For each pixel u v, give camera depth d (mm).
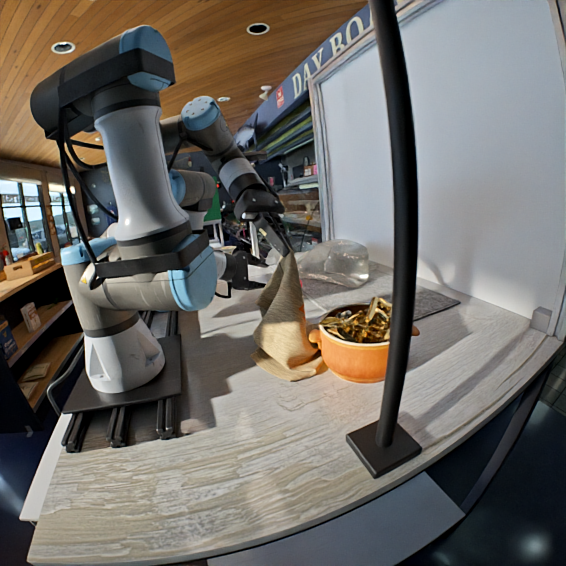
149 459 251
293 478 226
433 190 617
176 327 565
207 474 235
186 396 359
